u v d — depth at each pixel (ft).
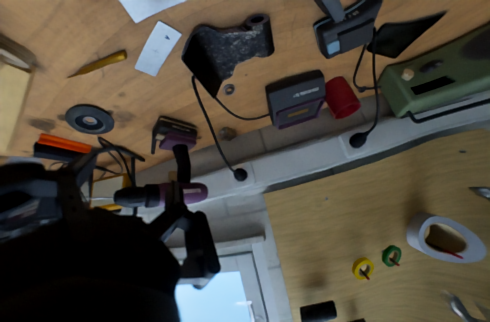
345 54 0.868
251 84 1.056
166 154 1.859
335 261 1.163
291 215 1.374
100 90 0.724
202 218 0.400
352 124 1.494
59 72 0.495
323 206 1.309
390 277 0.934
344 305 1.012
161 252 0.243
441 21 0.650
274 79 1.049
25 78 0.448
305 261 1.240
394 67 0.885
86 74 0.578
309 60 0.913
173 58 0.716
